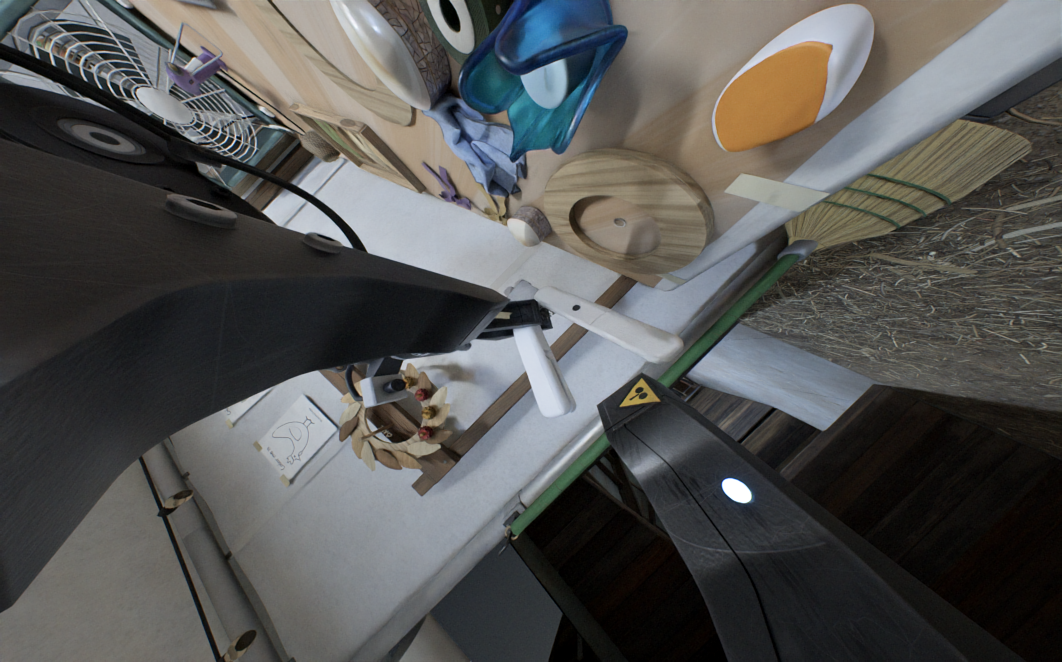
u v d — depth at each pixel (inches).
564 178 11.51
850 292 36.90
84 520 24.62
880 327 40.38
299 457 26.40
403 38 7.92
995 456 49.53
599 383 20.95
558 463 18.60
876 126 5.19
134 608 21.52
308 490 25.62
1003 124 16.74
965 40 3.85
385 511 23.19
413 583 21.01
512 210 19.62
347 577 22.61
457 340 2.41
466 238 27.75
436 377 24.92
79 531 23.88
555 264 24.47
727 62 5.45
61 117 4.44
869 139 5.43
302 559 24.16
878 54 4.36
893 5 3.88
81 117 4.62
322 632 21.97
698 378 196.00
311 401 28.17
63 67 21.80
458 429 23.25
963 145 14.21
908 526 50.30
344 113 19.11
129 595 21.98
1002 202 20.15
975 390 42.53
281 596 23.84
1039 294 24.71
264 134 33.03
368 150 23.25
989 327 30.65
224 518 27.56
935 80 4.32
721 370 128.20
